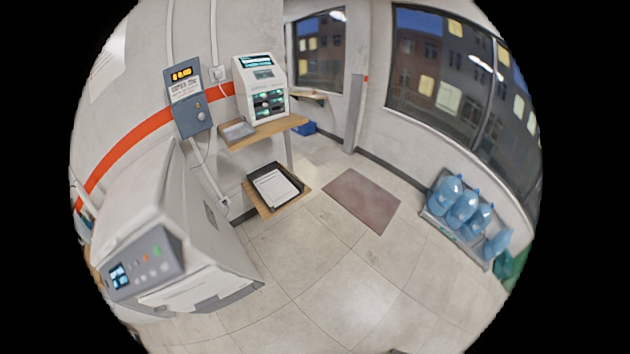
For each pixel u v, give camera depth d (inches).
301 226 45.14
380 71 44.59
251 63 18.03
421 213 42.33
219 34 14.05
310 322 21.81
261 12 15.21
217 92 21.50
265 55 19.57
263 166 38.56
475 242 22.17
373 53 41.59
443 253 28.88
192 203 16.23
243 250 33.74
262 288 29.06
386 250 36.12
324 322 21.62
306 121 24.78
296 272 33.39
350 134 69.27
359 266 33.58
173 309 8.29
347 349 13.81
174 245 7.47
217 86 20.79
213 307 17.48
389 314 19.90
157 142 16.52
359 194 54.62
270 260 35.94
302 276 32.47
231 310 22.08
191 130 18.07
